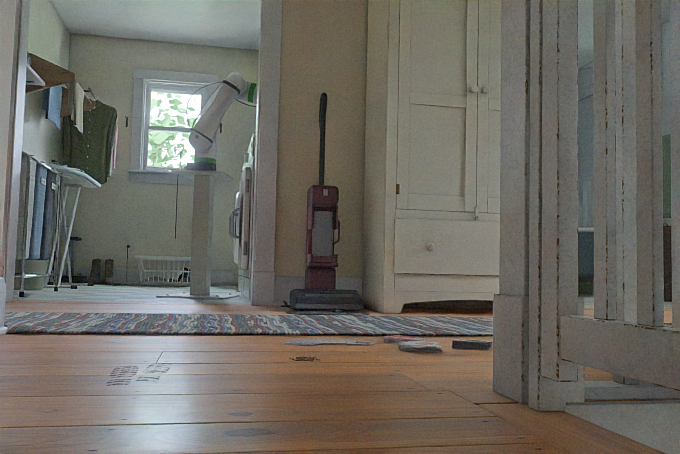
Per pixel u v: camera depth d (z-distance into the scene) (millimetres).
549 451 701
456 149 2987
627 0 1061
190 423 790
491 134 3027
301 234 3264
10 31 1735
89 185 5366
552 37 895
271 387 1037
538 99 926
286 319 2337
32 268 4280
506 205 1031
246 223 3431
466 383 1116
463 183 2984
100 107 5861
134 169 6180
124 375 1114
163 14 5636
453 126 2991
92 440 700
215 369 1203
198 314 2430
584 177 6673
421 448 701
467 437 753
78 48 6161
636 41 728
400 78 2946
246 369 1211
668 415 986
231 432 749
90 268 6053
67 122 5788
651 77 701
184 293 4098
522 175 981
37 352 1369
